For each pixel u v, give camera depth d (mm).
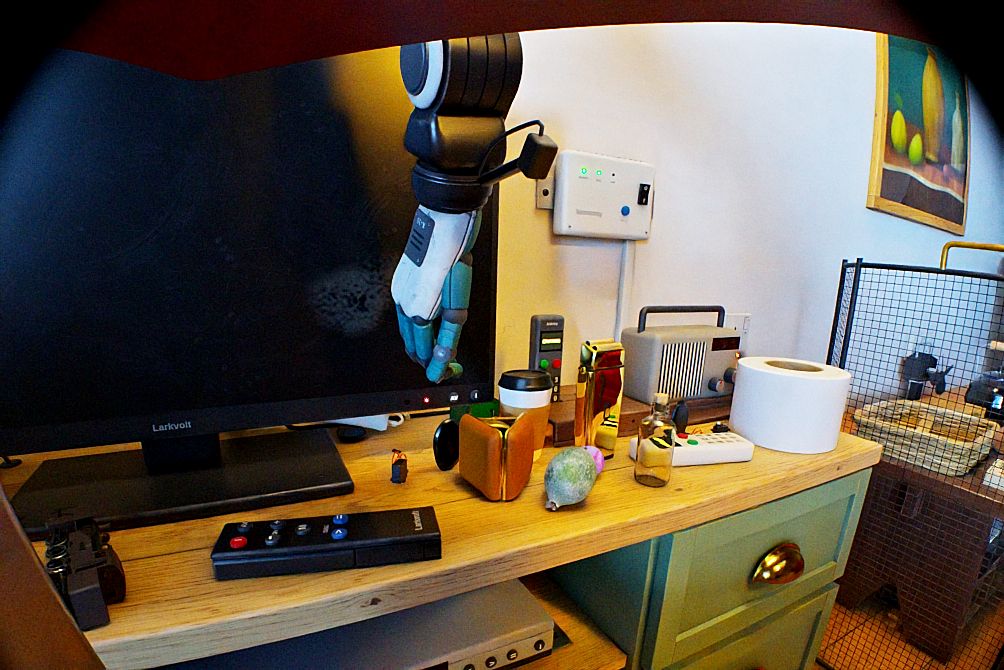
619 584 583
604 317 921
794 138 1032
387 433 691
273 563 367
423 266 405
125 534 412
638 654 572
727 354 825
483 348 622
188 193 441
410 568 389
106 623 304
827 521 683
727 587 601
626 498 516
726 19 139
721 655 628
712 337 799
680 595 545
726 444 608
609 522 467
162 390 474
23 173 370
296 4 137
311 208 494
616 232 838
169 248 446
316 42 167
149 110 406
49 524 353
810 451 649
